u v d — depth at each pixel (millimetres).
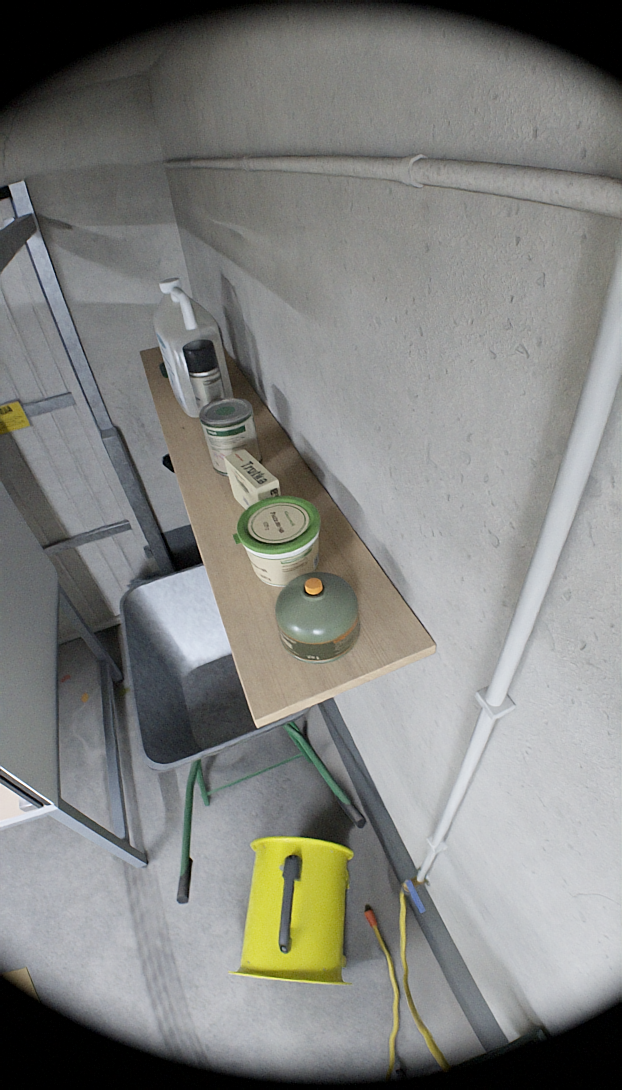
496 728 526
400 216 380
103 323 1682
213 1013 1366
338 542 763
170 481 2209
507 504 380
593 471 286
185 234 1462
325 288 577
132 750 2105
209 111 778
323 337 639
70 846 1797
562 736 406
